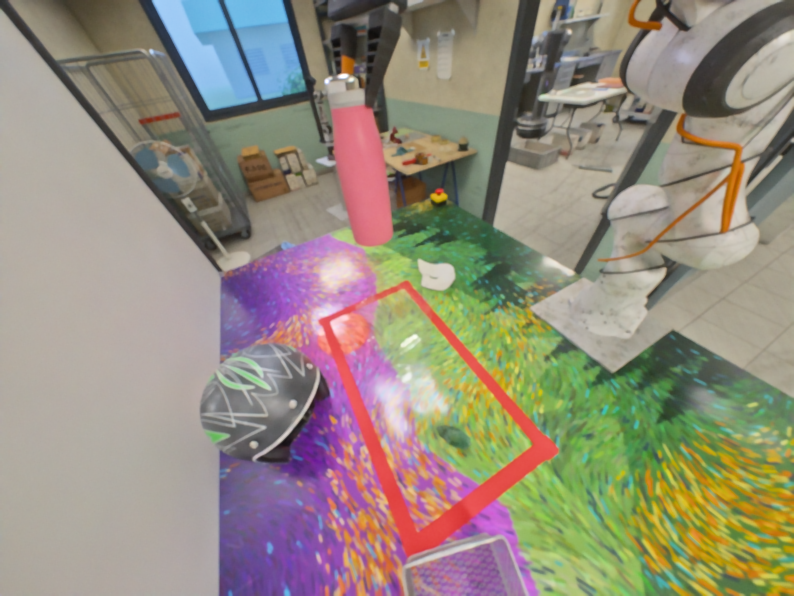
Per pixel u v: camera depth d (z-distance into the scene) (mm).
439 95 2395
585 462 539
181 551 433
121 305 541
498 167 2150
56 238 463
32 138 509
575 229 2464
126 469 405
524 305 856
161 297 686
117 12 2560
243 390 467
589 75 5172
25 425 313
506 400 646
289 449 572
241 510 548
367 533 499
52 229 464
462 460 566
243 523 532
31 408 325
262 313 974
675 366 658
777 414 560
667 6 345
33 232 427
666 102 348
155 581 375
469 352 754
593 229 2432
